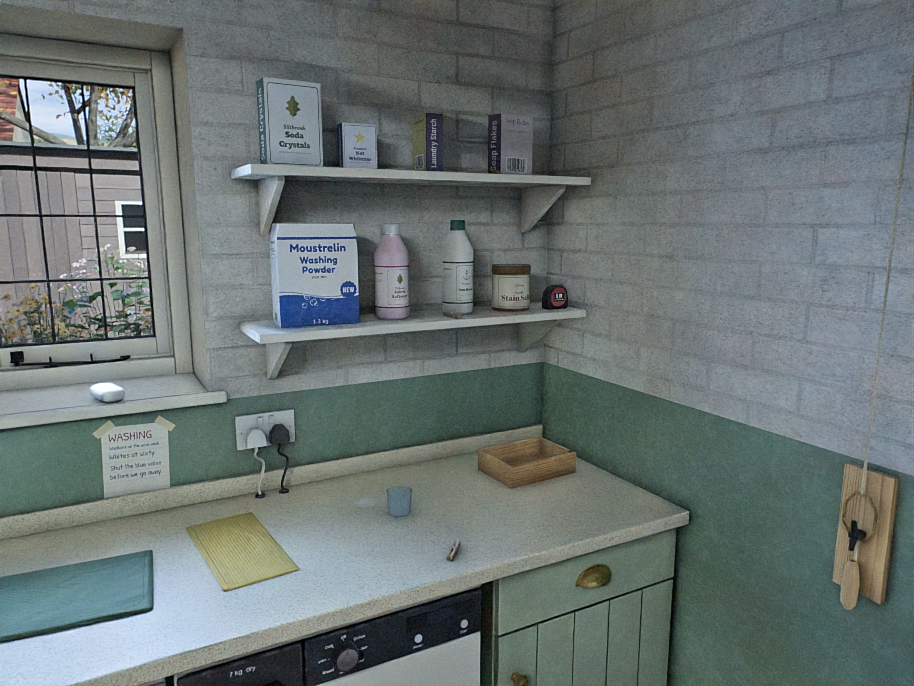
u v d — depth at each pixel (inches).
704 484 62.65
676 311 63.83
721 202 58.34
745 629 60.03
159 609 47.80
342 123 62.14
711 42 57.93
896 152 45.72
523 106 76.24
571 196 76.03
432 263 73.99
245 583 50.88
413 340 74.40
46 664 42.03
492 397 80.65
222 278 63.79
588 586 59.96
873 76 46.63
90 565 53.43
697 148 60.11
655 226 65.26
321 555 55.36
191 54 59.56
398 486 69.63
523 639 58.41
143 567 52.91
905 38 44.71
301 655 48.99
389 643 52.35
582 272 75.45
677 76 61.43
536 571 57.87
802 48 50.89
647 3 63.87
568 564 59.51
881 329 46.31
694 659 65.69
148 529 60.04
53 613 46.93
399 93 69.11
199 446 65.29
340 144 63.08
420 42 69.30
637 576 63.98
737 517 59.70
